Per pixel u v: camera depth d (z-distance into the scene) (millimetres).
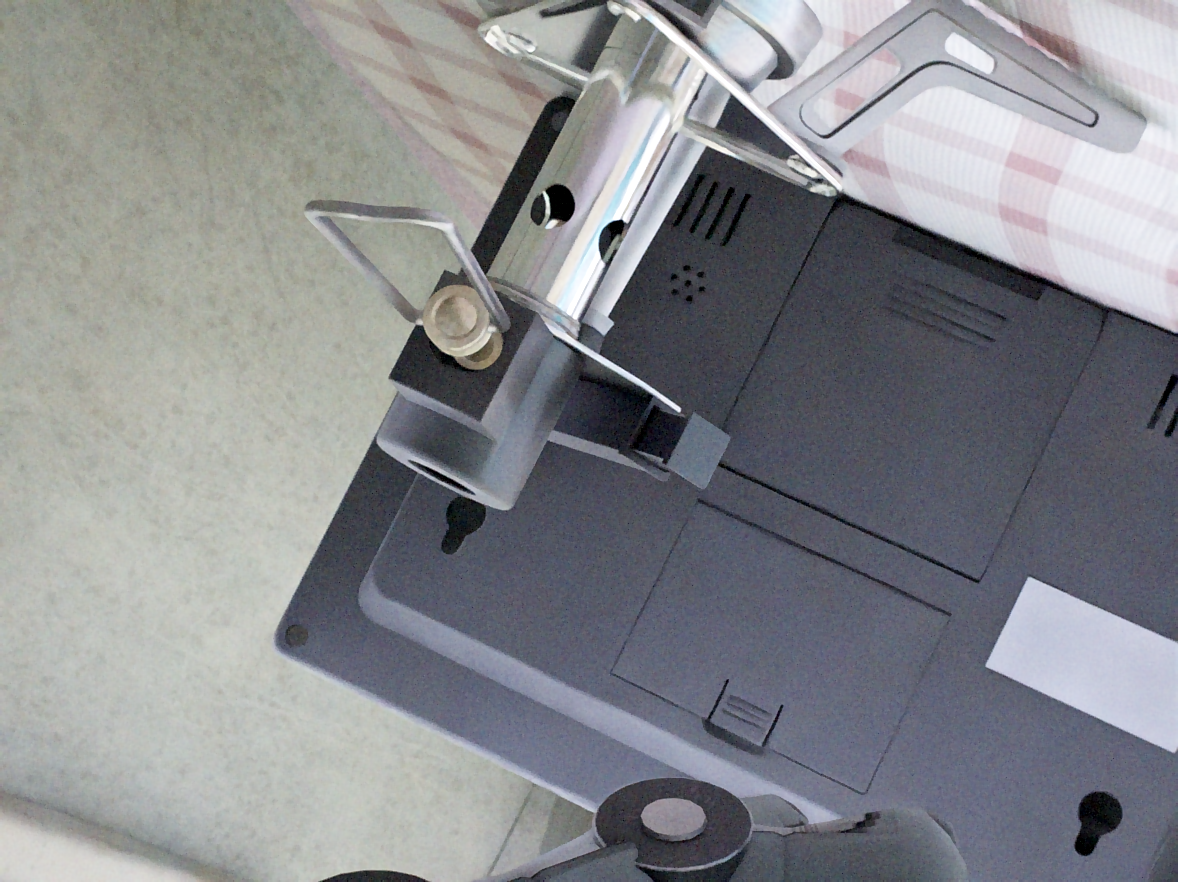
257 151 860
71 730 906
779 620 609
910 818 260
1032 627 598
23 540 831
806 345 621
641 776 621
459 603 624
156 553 908
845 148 471
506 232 654
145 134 799
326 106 886
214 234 857
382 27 686
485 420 423
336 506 1015
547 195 453
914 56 475
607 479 623
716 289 628
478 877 1323
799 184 464
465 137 752
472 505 644
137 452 870
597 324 466
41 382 804
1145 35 458
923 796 595
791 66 449
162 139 808
